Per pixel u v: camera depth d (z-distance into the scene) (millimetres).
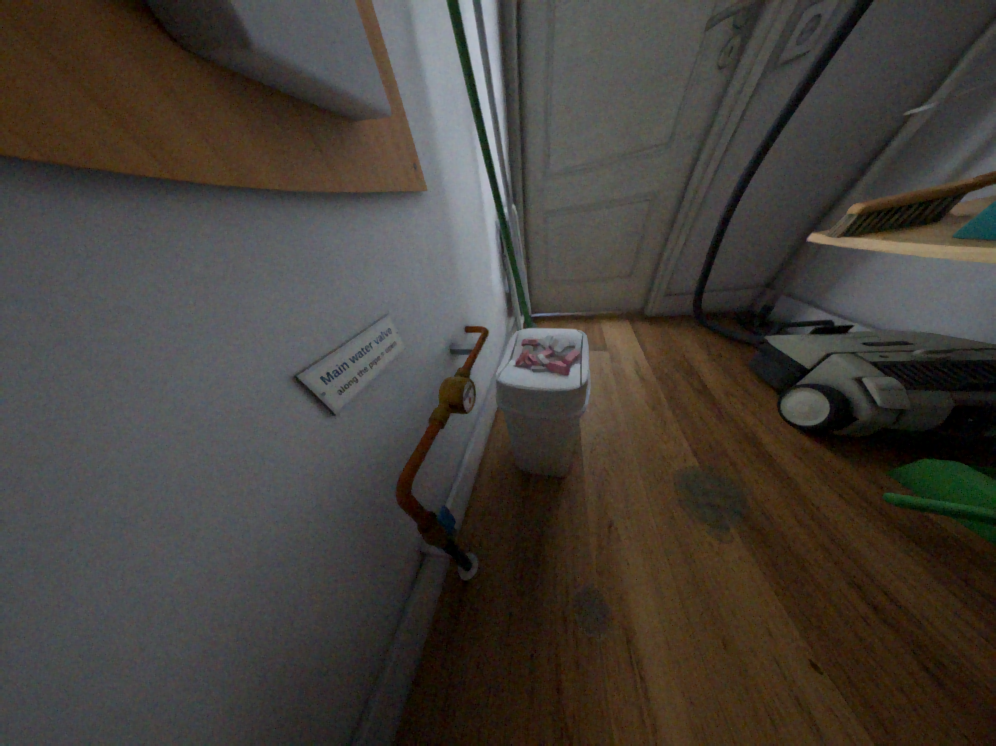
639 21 1035
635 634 536
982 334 862
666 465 800
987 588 601
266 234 249
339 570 343
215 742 261
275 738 308
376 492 393
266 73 226
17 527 170
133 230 191
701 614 553
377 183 359
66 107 172
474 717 490
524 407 558
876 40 998
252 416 240
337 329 313
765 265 1371
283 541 275
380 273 381
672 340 1370
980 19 988
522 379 543
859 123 1087
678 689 493
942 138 1003
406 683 504
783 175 1167
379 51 380
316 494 300
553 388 507
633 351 1329
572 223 1419
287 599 288
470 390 490
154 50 200
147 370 193
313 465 294
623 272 1544
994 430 713
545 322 1743
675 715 477
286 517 274
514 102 1128
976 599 589
